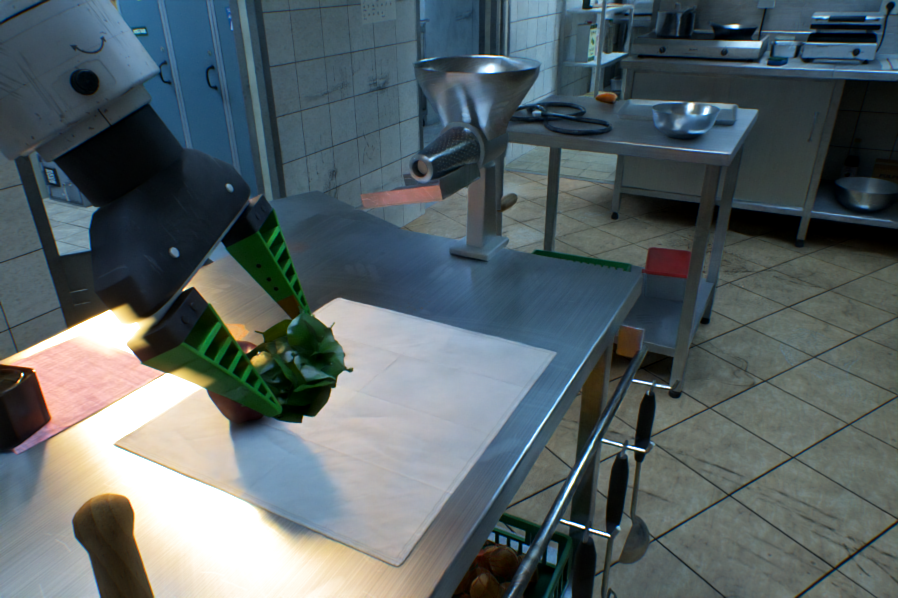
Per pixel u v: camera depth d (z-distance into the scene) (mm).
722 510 1888
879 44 3617
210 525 641
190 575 589
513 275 1146
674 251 2756
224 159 3297
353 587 576
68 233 3852
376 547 613
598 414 1224
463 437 753
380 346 933
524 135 2206
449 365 888
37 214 2026
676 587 1658
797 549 1766
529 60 1128
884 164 3658
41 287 2084
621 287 1100
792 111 3382
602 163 5132
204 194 394
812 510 1889
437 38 6217
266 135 2834
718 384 2444
